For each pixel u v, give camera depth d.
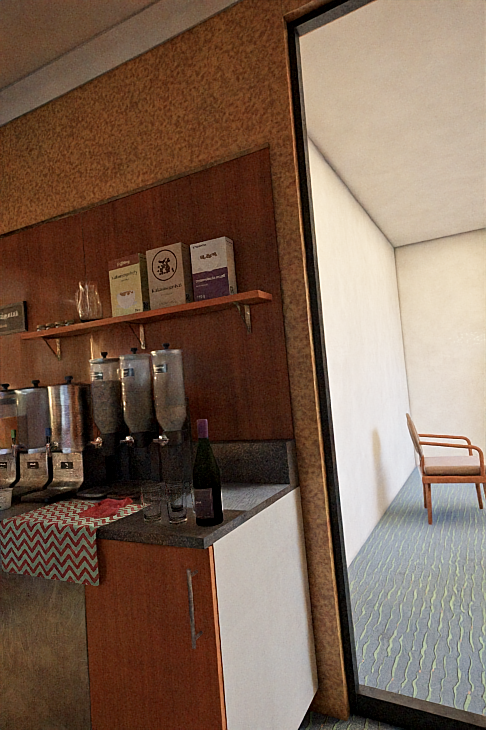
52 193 2.522
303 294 1.851
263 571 1.511
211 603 1.245
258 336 1.928
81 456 1.964
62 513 1.630
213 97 2.043
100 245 2.342
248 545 1.439
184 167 2.118
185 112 2.113
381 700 1.765
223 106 2.020
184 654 1.287
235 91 1.992
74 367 2.433
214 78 2.040
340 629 1.820
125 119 2.278
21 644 1.600
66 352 2.460
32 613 1.575
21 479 2.134
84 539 1.420
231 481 1.896
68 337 2.452
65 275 2.460
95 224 2.356
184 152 2.117
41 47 2.276
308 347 1.842
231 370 1.990
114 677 1.405
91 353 2.377
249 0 1.959
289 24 1.924
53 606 1.528
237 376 1.976
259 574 1.485
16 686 1.609
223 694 1.248
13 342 2.657
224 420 2.007
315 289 1.874
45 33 2.195
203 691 1.258
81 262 2.404
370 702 1.784
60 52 2.315
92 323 2.189
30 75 2.442
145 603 1.350
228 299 1.841
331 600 1.805
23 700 1.592
